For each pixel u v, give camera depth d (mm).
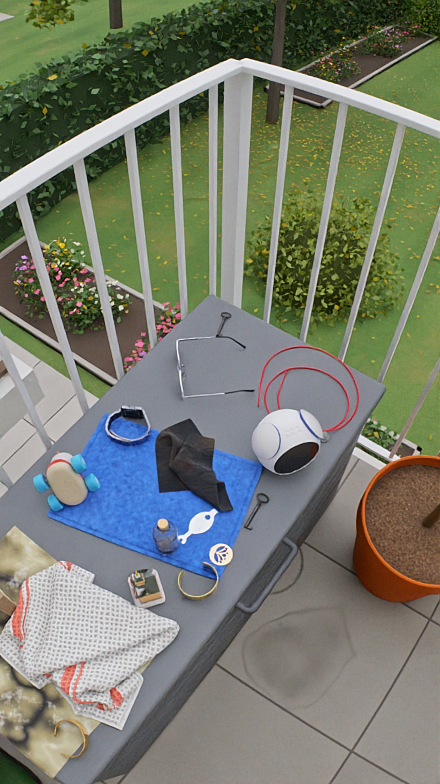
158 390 1109
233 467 1009
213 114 960
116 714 760
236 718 1219
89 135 755
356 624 1354
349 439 1052
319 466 1017
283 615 1369
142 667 807
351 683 1267
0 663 798
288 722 1214
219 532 937
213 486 961
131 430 1050
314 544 1481
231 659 1303
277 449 922
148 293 1109
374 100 847
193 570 897
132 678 786
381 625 1352
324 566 1445
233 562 911
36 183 697
